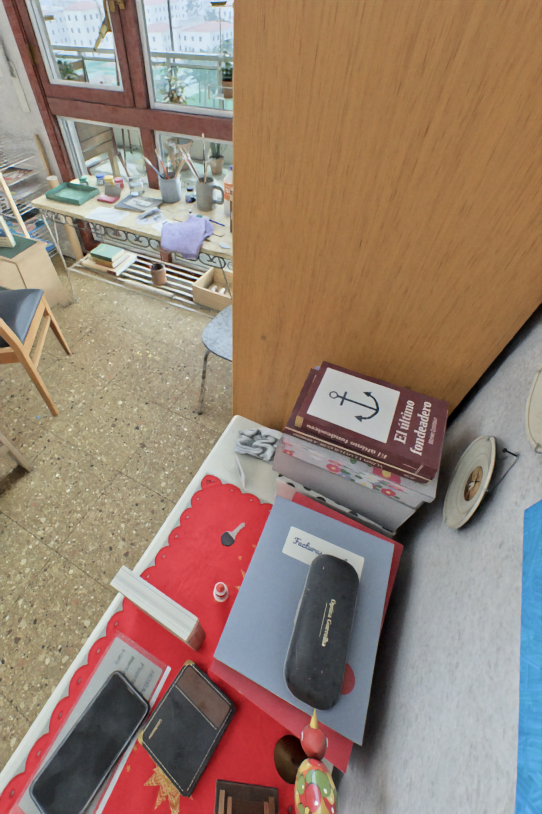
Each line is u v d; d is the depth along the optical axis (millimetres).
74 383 1985
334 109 401
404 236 456
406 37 338
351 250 502
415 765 325
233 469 751
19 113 2138
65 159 2199
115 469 1644
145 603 442
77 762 474
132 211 1826
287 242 543
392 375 616
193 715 495
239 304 680
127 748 488
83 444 1733
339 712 394
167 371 2023
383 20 338
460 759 273
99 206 1876
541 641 217
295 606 459
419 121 373
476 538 383
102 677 536
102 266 2230
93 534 1460
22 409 1879
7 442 1465
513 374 465
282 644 434
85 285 2584
